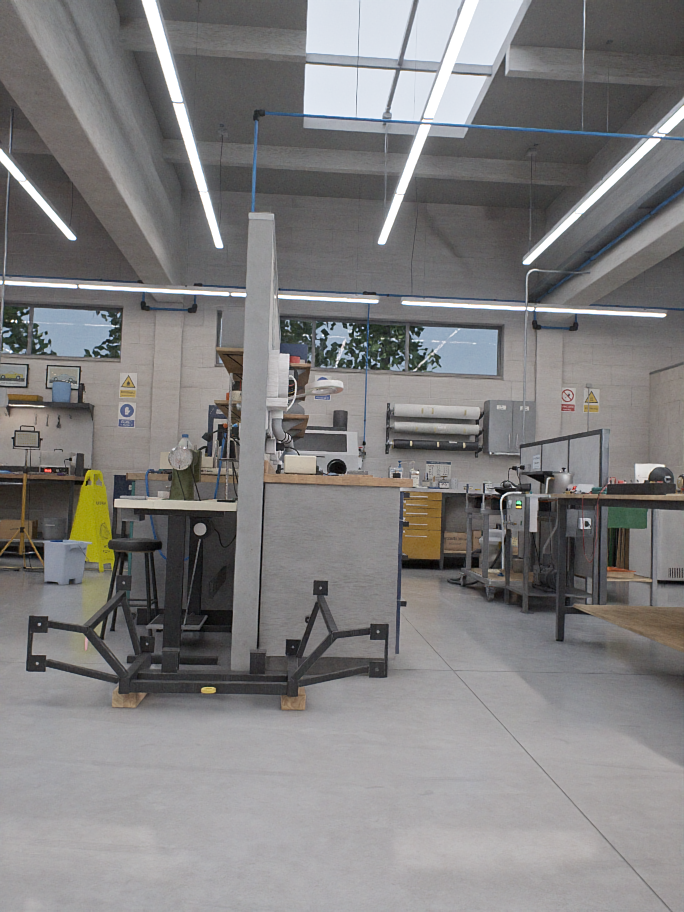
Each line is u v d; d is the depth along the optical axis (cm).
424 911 158.5
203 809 204.7
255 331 357.9
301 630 358.4
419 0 598.7
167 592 371.1
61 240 940.7
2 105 759.7
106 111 540.7
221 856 179.1
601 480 581.7
